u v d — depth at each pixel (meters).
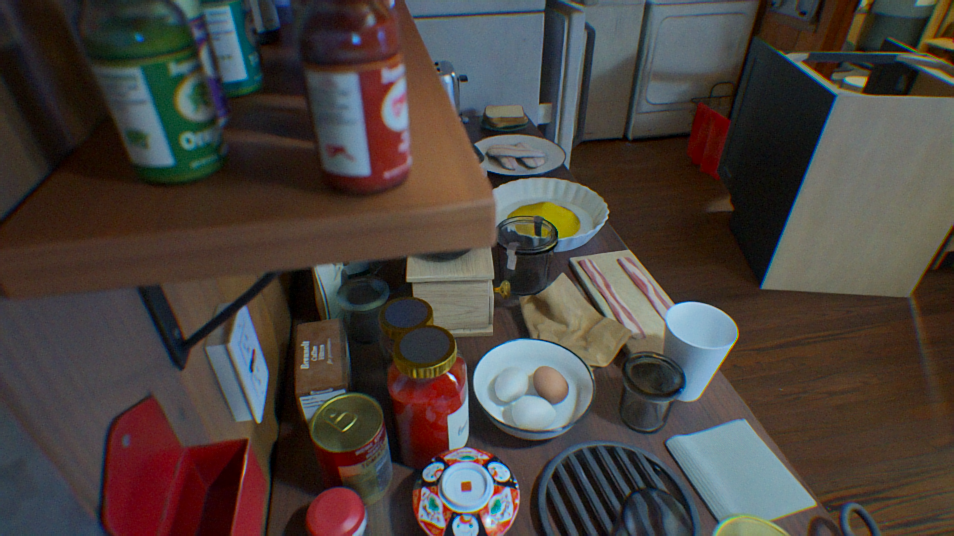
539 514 0.600
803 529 0.600
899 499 1.589
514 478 0.590
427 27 1.546
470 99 1.693
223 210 0.254
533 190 1.210
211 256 0.251
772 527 0.493
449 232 0.267
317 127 0.246
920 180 2.035
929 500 1.586
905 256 2.231
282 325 0.831
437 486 0.570
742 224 2.642
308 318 0.898
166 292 0.427
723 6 3.284
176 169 0.266
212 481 0.439
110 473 0.310
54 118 0.305
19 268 0.237
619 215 2.938
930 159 1.985
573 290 0.878
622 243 1.072
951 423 1.807
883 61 2.340
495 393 0.746
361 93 0.231
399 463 0.673
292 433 0.711
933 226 2.139
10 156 0.265
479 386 0.727
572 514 0.617
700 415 0.728
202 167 0.273
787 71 2.265
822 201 2.129
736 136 2.809
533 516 0.616
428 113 0.357
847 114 1.923
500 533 0.541
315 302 0.931
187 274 0.254
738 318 2.247
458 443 0.646
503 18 1.570
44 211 0.255
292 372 0.799
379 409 0.605
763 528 0.493
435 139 0.321
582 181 3.271
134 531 0.329
